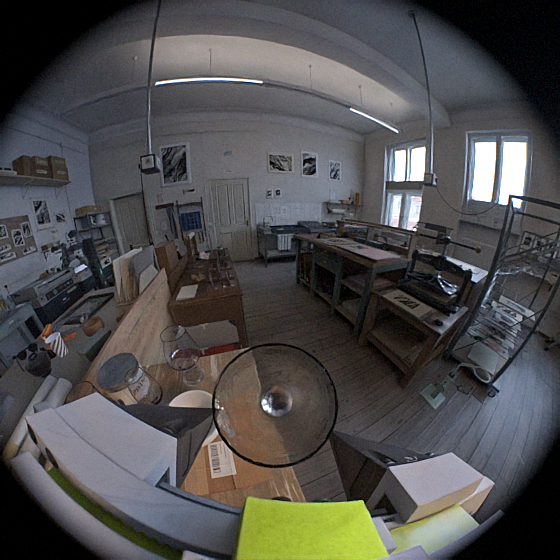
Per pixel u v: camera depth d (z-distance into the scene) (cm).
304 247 470.9
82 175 201.5
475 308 95.5
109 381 28.1
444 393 96.1
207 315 120.8
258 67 145.8
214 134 294.3
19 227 84.9
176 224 352.6
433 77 90.5
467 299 104.9
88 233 247.6
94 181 238.0
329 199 454.2
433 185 110.7
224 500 17.3
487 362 92.4
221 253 178.4
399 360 117.7
